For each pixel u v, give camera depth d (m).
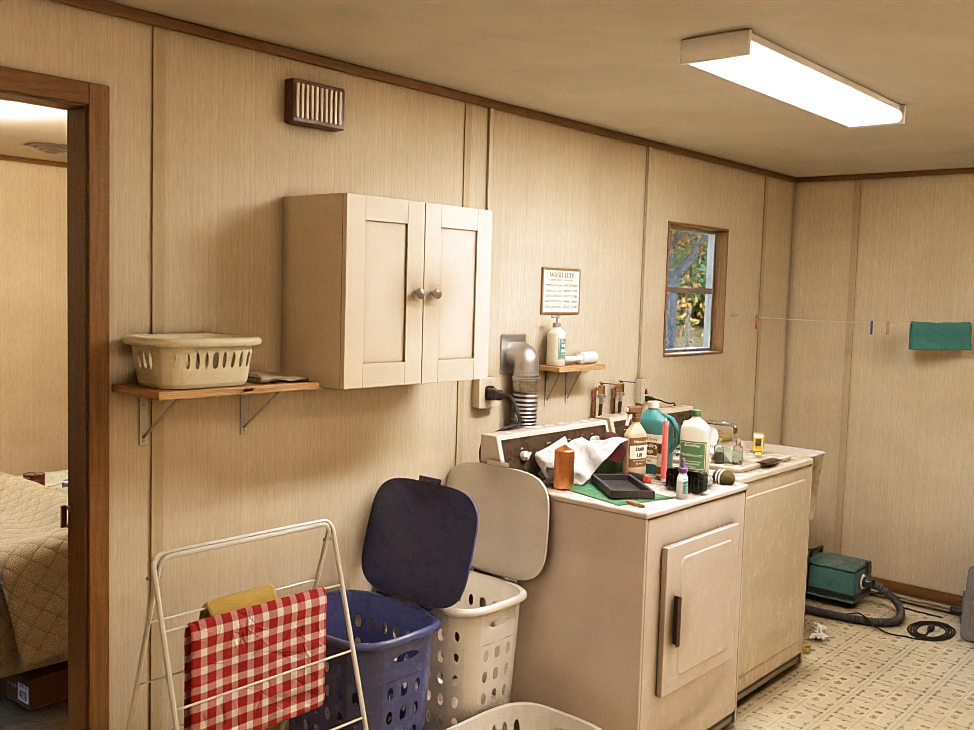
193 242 2.677
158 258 2.595
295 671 2.525
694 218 4.741
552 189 3.875
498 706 3.101
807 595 5.176
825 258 5.474
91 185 2.436
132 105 2.515
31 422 5.831
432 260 2.965
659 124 3.955
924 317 5.129
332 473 3.113
